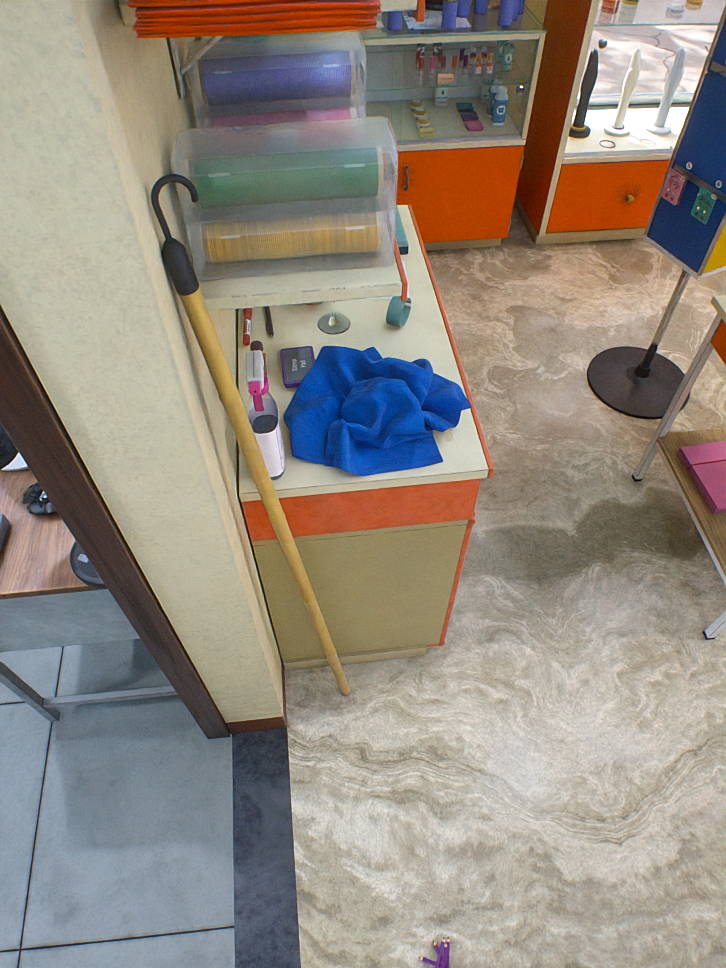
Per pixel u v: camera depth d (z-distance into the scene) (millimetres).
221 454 1014
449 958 1451
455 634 1934
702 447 2018
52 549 1246
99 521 914
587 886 1535
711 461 1983
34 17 446
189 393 785
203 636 1262
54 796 1663
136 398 749
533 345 2705
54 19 448
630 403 2475
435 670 1868
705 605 1983
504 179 2818
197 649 1306
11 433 757
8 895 1525
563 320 2802
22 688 1589
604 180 2870
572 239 3146
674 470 2007
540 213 3008
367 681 1849
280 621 1586
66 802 1655
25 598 1287
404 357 1368
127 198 564
